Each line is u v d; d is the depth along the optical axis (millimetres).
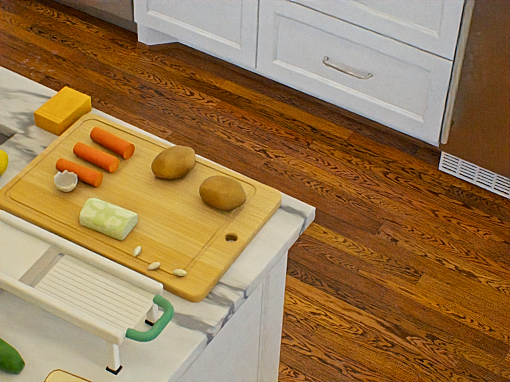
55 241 1709
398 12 3129
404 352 2852
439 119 3267
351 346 2862
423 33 3113
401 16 3132
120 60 3791
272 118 3573
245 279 1792
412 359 2835
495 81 3020
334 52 3356
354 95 3404
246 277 1795
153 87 3679
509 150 3135
